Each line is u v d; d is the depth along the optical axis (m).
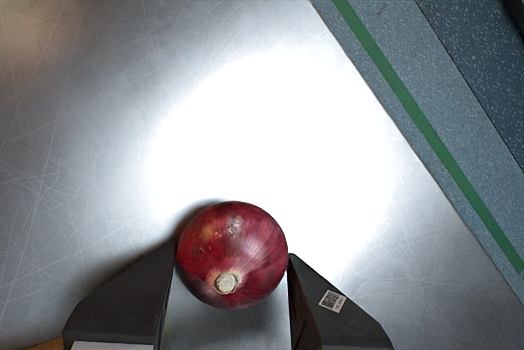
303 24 0.190
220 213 0.148
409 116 1.277
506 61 1.405
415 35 1.282
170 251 0.156
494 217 1.394
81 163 0.160
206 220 0.147
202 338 0.176
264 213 0.153
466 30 1.348
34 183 0.155
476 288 0.225
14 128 0.152
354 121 0.200
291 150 0.189
